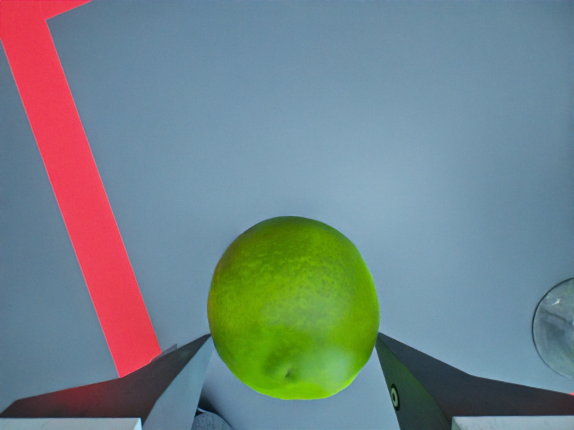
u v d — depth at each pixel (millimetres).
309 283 95
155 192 231
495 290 221
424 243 222
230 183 228
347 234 225
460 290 222
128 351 235
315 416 230
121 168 232
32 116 234
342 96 223
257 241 109
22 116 235
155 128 230
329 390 101
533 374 221
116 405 75
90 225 234
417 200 222
